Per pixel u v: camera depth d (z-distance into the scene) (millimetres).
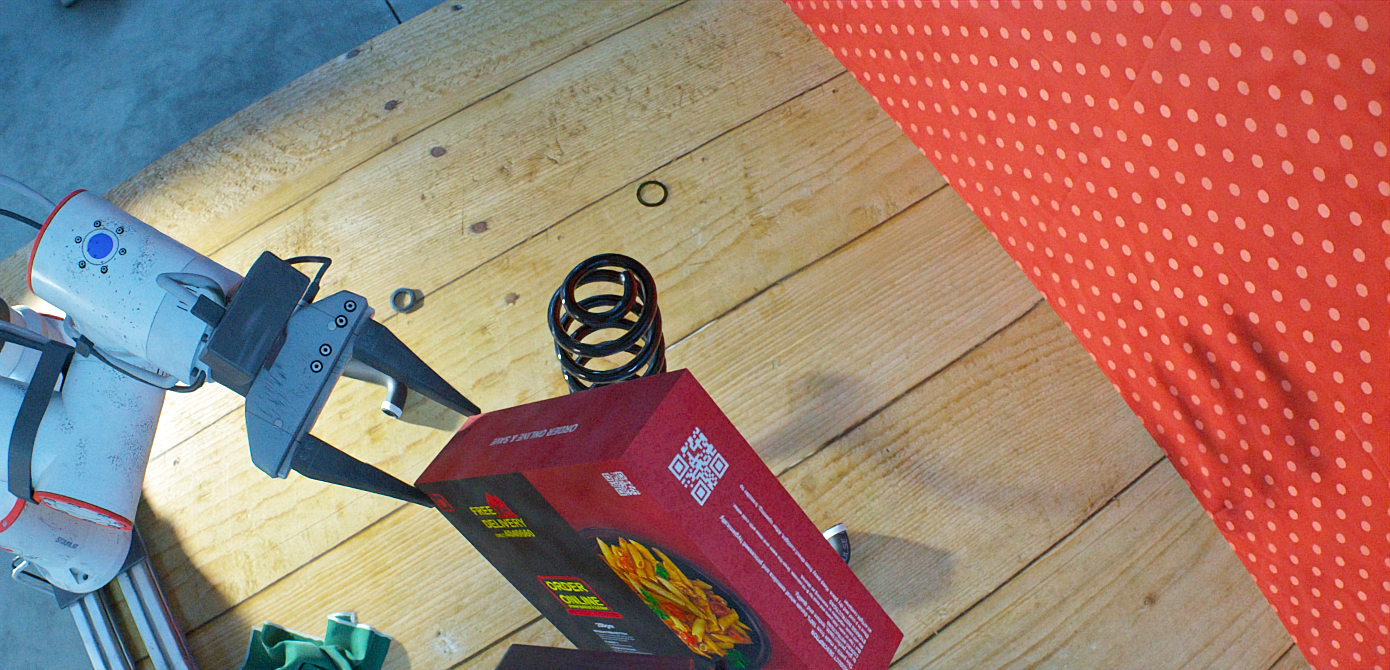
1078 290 1194
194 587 1124
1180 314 1034
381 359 638
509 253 1298
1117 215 1052
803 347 1246
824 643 528
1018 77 1082
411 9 2414
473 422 644
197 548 1143
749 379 1230
